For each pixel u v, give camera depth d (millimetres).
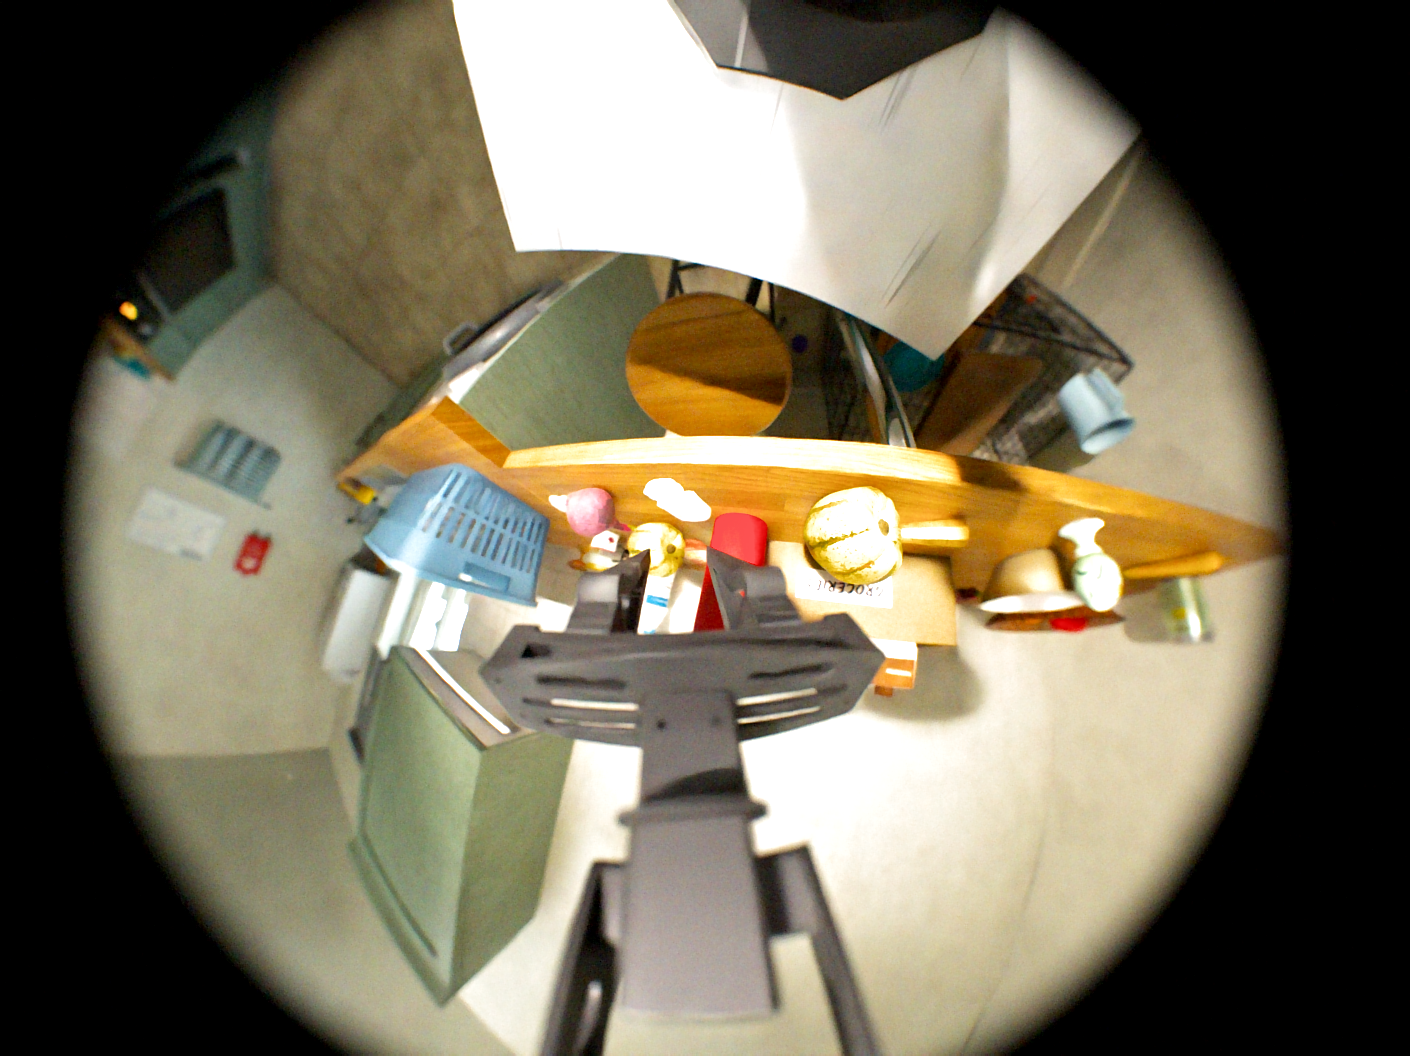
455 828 266
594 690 71
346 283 568
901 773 351
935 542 202
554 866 423
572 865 420
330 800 586
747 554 294
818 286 160
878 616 277
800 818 376
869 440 699
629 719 78
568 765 551
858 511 170
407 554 283
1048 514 131
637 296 620
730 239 145
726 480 258
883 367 259
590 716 77
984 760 289
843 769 398
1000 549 208
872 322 170
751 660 66
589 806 493
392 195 322
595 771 534
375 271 560
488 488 448
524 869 355
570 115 68
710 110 65
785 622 89
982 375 290
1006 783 243
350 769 737
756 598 103
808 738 451
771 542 374
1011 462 453
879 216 96
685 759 52
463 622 870
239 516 543
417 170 282
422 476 434
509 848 332
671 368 394
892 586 284
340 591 1027
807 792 399
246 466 536
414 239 486
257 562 634
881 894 236
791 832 367
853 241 118
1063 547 153
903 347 337
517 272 671
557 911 353
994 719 316
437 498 332
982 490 149
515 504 470
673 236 150
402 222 416
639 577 144
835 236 120
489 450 332
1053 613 198
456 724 366
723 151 87
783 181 97
